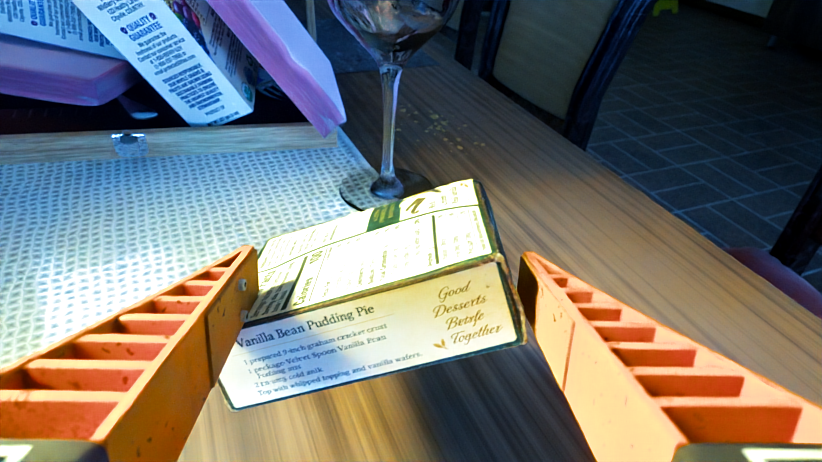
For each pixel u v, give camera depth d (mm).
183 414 127
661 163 2198
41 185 436
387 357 183
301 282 199
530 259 192
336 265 200
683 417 109
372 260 193
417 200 236
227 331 159
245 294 180
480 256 170
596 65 981
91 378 114
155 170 464
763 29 3621
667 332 139
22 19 505
